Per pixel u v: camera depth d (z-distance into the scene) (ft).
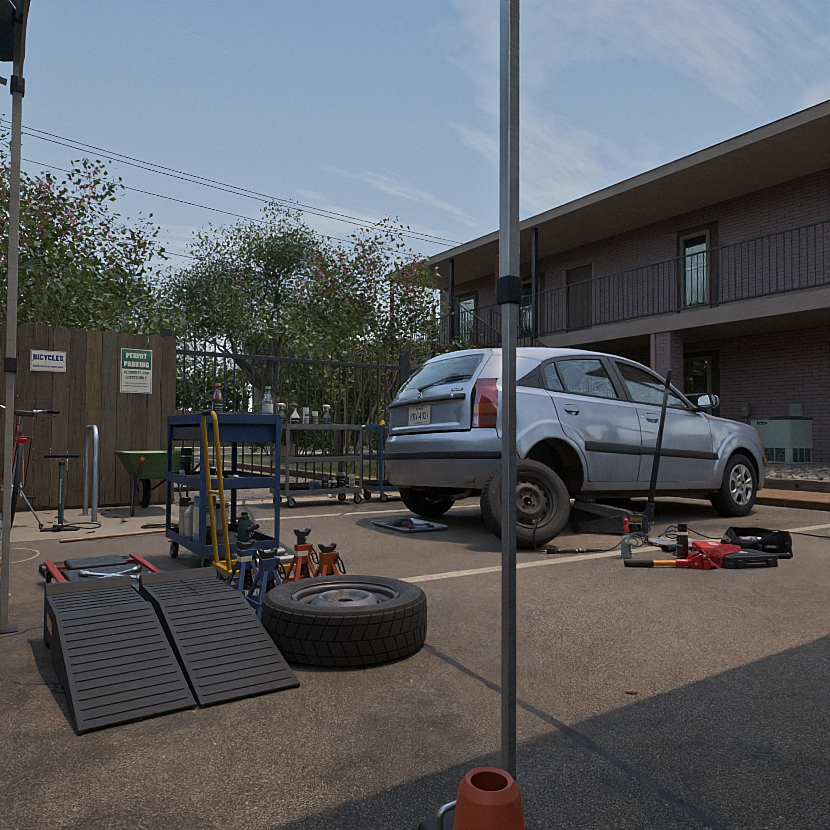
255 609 9.089
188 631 6.842
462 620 8.614
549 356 16.553
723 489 19.490
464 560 12.746
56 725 5.448
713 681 6.522
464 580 10.989
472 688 6.302
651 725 5.520
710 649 7.503
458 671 6.753
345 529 16.807
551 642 7.720
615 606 9.372
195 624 6.989
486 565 12.269
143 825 4.066
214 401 11.816
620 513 16.158
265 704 5.898
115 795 4.401
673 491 18.432
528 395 15.376
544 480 14.335
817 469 32.134
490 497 13.883
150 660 6.285
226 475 12.660
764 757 4.981
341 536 15.649
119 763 4.828
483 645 7.594
